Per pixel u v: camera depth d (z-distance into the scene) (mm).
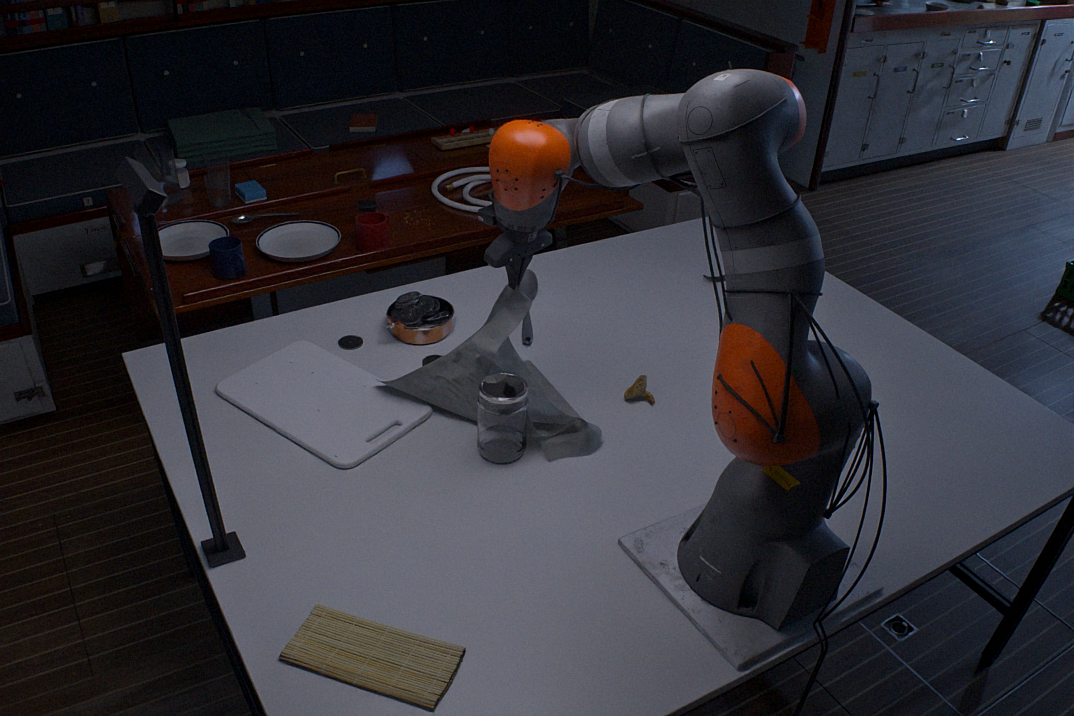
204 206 2605
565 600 1417
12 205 3236
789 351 1163
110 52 3616
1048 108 5461
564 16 4615
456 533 1534
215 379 1876
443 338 2039
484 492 1623
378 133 3910
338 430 1729
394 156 2962
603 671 1303
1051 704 2070
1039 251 4234
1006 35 4871
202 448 1328
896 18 4313
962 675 2150
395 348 1999
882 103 4634
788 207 1164
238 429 1741
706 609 1391
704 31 3999
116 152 3680
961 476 1693
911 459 1734
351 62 4168
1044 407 1894
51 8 3332
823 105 4462
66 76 3567
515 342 2036
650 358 2002
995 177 5045
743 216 1170
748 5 4693
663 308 2184
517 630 1363
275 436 1729
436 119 4093
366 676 1266
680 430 1792
